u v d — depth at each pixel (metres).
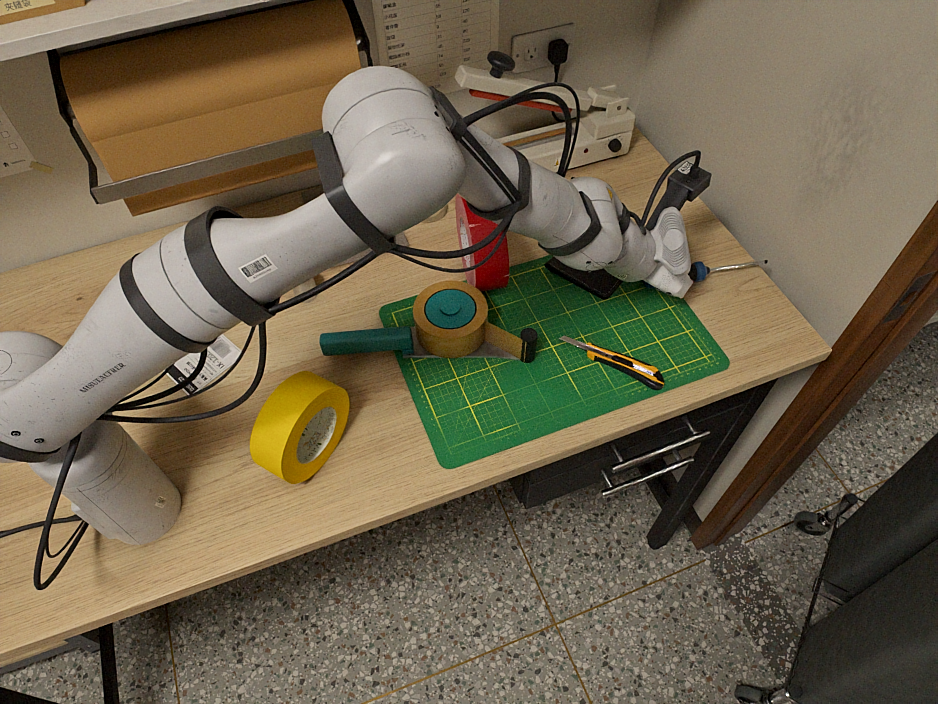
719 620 1.597
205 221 0.503
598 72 1.240
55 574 0.704
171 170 0.852
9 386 0.557
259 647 1.583
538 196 0.619
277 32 0.825
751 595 1.629
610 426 0.896
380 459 0.874
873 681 1.081
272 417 0.766
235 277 0.503
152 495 0.768
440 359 0.963
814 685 1.268
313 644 1.585
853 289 0.952
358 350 0.946
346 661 1.562
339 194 0.467
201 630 1.608
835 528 1.500
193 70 0.806
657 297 1.022
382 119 0.464
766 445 1.267
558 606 1.626
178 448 0.889
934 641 0.902
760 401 1.106
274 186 1.174
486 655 1.564
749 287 1.034
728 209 1.169
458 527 1.750
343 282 1.056
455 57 1.106
